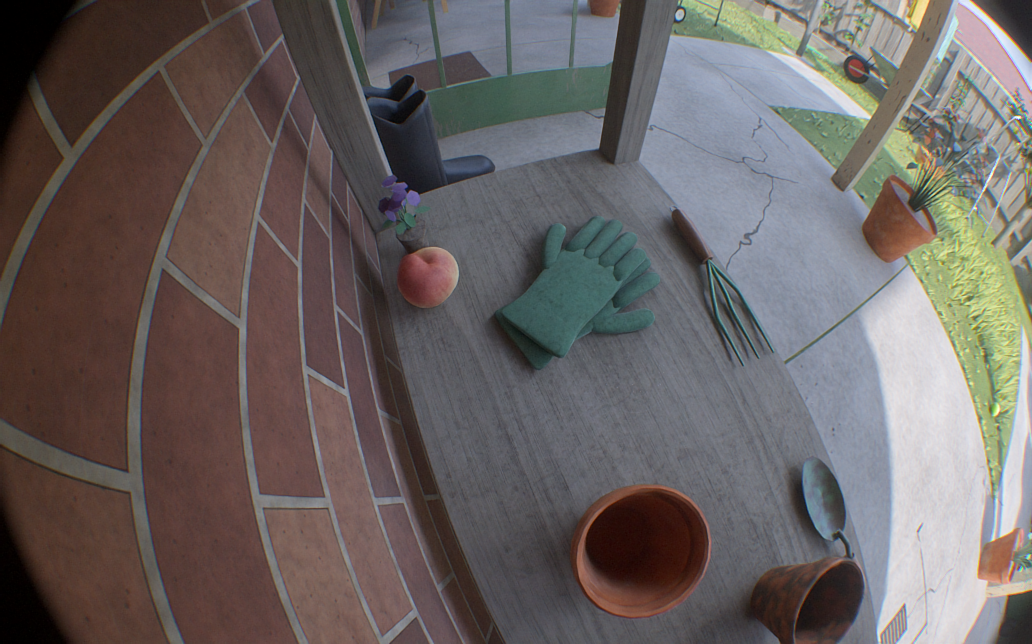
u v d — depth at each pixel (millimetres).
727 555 328
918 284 865
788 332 759
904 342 748
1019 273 1081
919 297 836
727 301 470
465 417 406
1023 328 811
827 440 634
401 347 443
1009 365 681
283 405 210
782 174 1050
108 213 65
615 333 451
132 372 78
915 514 503
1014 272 1145
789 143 1170
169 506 75
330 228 445
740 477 371
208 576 76
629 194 570
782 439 389
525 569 330
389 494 339
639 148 587
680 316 468
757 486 364
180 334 120
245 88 210
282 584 122
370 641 160
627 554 330
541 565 332
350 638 144
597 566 309
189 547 75
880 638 343
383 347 555
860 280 847
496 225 533
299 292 296
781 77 1613
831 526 323
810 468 361
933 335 762
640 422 405
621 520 348
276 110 291
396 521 322
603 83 1038
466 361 437
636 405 414
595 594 242
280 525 149
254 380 183
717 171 1017
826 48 2390
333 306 382
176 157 120
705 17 2227
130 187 80
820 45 2442
